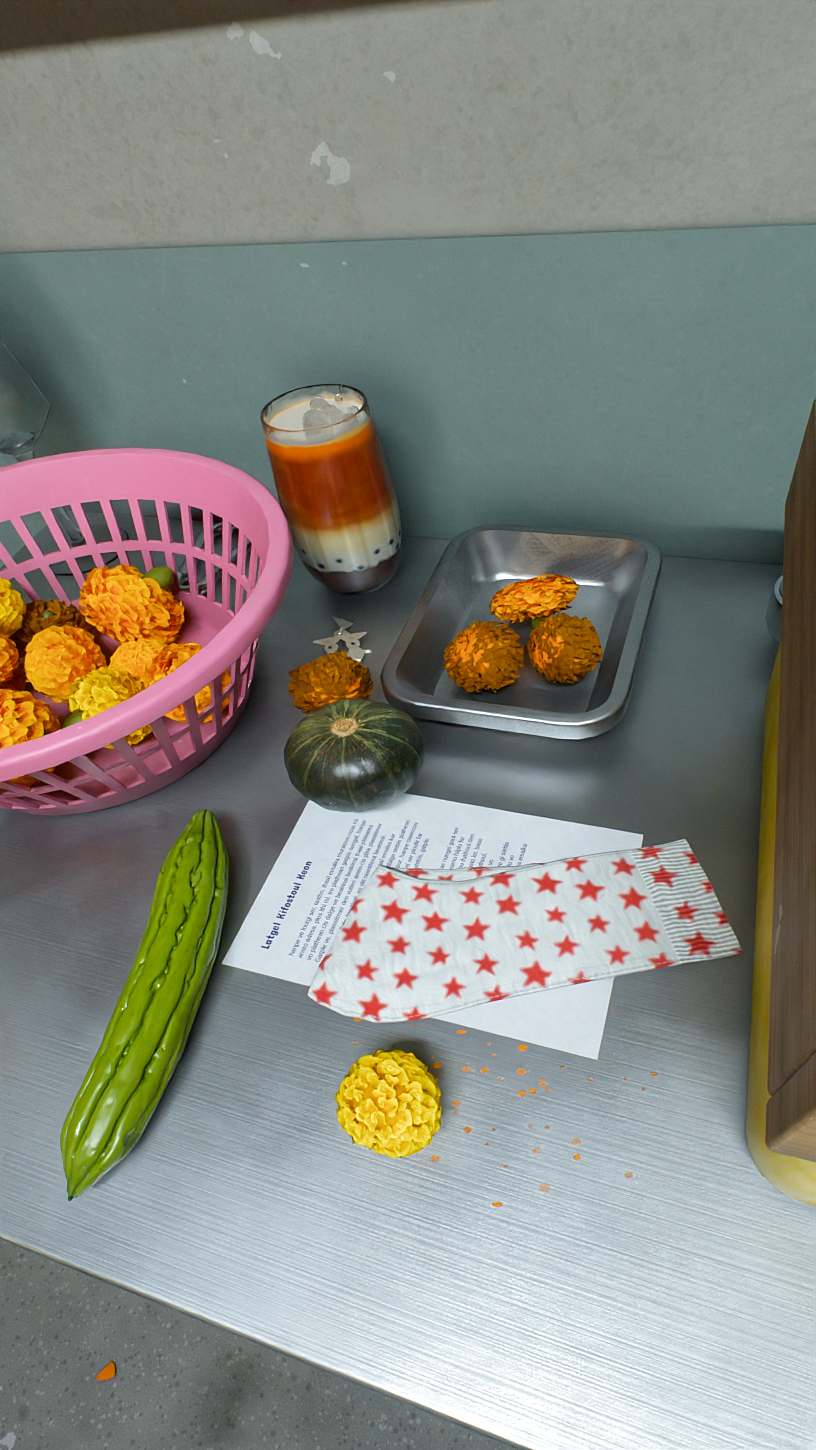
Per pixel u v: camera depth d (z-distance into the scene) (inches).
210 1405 33.90
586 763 17.60
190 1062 14.18
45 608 21.64
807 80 13.51
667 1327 10.86
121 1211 12.68
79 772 19.13
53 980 15.62
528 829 16.59
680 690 18.71
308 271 18.58
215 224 18.43
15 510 21.11
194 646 19.18
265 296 19.40
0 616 19.91
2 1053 14.73
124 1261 12.21
